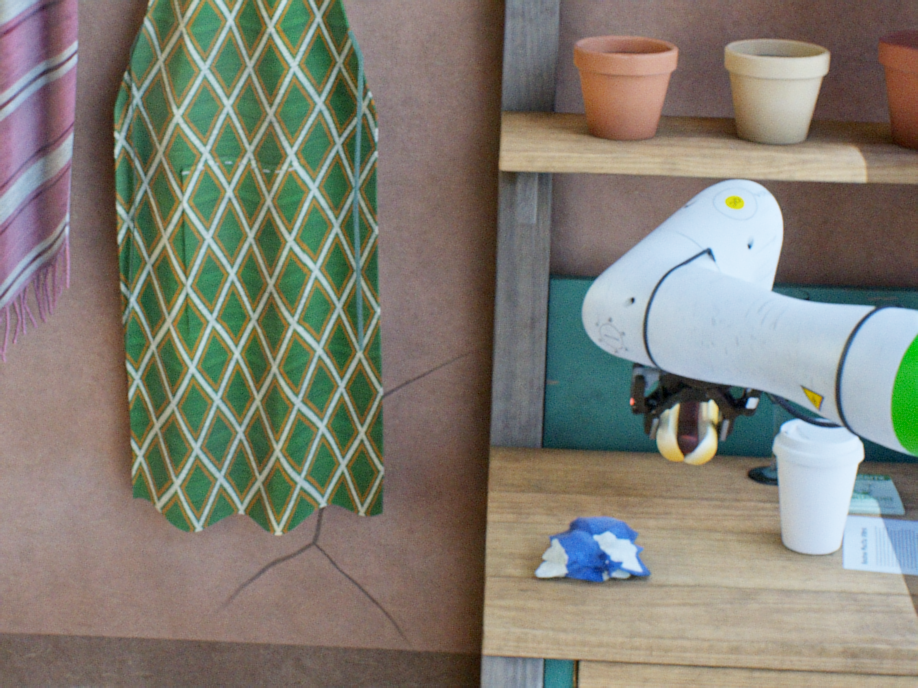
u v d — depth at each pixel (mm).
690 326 2324
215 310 2908
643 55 2638
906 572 2577
